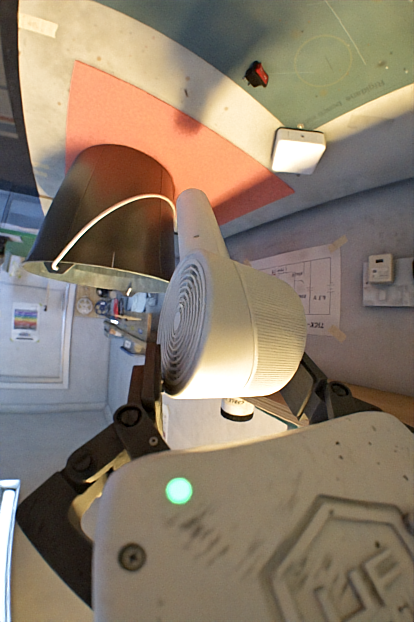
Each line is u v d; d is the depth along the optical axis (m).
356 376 0.369
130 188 0.308
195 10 0.111
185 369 0.089
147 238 0.323
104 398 2.412
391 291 0.321
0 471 0.961
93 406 2.307
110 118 0.251
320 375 0.094
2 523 0.594
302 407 0.101
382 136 0.226
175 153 0.335
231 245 0.736
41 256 0.253
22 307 1.886
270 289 0.102
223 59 0.166
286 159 0.292
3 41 0.380
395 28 0.086
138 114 0.248
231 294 0.085
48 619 0.282
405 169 0.271
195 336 0.088
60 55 0.140
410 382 0.289
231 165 0.358
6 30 0.337
